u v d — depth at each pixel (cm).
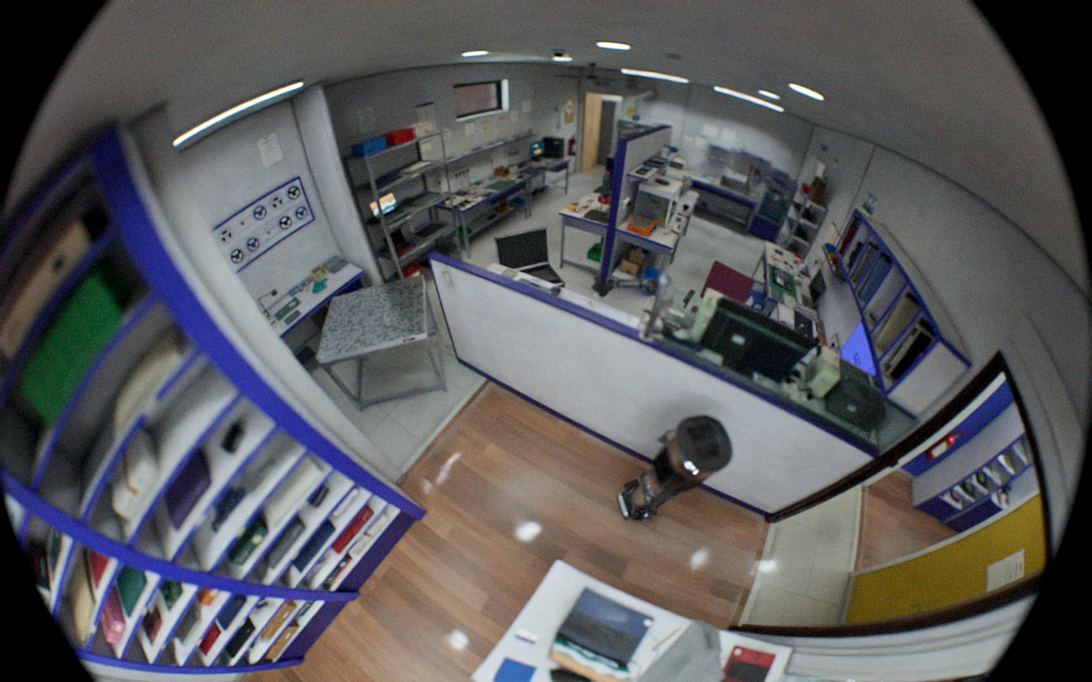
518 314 191.7
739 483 179.3
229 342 56.2
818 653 54.3
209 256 59.4
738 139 423.0
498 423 251.7
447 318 247.4
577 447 237.6
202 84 30.3
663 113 469.0
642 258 368.6
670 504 203.3
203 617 45.5
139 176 21.0
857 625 49.8
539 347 203.0
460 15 66.2
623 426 211.1
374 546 157.8
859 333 143.9
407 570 169.8
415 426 247.6
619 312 228.9
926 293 72.9
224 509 70.5
